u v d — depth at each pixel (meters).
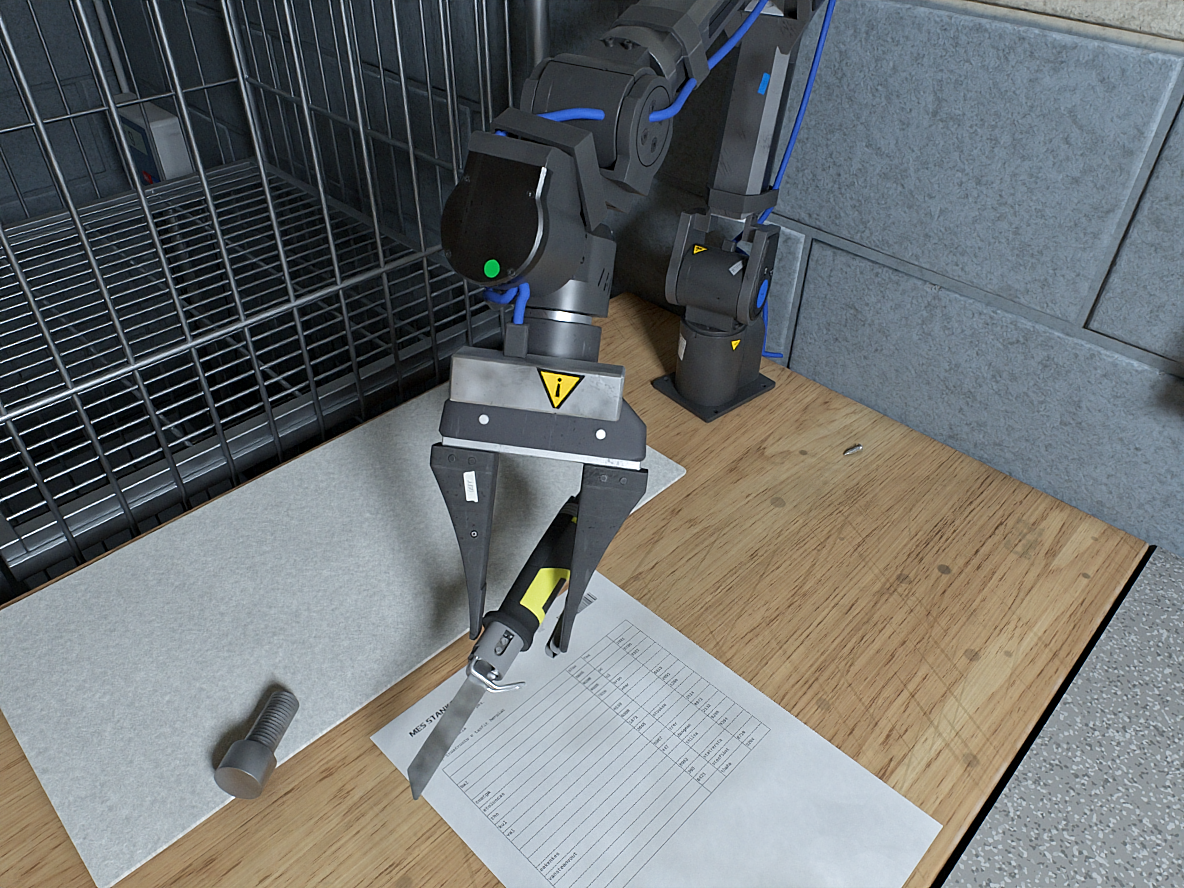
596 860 0.492
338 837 0.500
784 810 0.518
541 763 0.539
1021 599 0.654
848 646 0.616
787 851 0.498
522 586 0.533
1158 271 0.613
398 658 0.597
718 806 0.519
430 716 0.564
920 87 0.675
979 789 0.531
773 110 0.695
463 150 1.132
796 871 0.489
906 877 0.488
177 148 1.560
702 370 0.809
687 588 0.657
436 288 1.340
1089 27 0.579
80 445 0.813
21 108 1.783
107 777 0.523
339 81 1.269
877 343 0.810
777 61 0.677
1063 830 0.511
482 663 0.507
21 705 0.560
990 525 0.717
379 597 0.639
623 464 0.505
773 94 0.689
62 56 1.794
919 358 0.786
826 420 0.827
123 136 0.620
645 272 0.991
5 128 1.140
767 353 0.895
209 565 0.661
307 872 0.484
